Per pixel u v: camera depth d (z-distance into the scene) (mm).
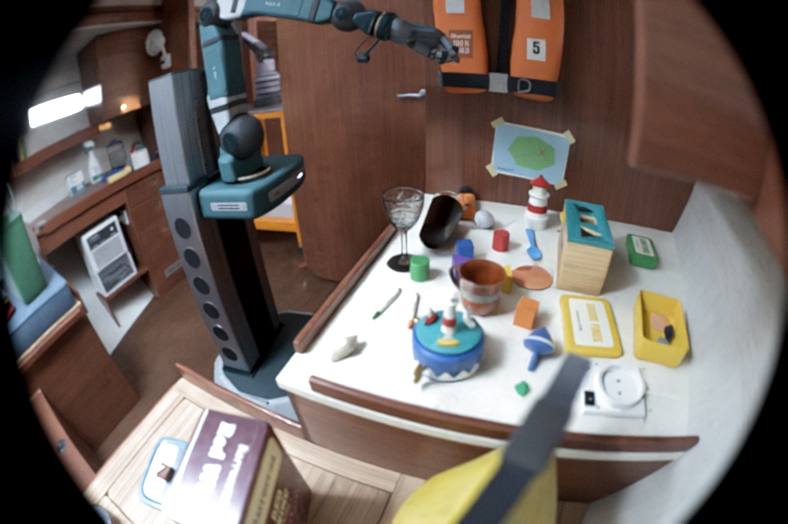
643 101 171
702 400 332
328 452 553
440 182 1049
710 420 284
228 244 943
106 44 1303
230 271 959
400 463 495
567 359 232
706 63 134
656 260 662
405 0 1131
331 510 451
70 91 1349
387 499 472
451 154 994
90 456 692
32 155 1020
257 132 771
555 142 867
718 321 393
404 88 1330
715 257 491
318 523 428
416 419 411
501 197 1005
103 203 1367
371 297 653
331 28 1280
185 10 1469
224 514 248
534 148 898
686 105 157
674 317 518
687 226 722
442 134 973
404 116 1392
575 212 681
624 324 542
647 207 842
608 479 367
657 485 301
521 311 549
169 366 1389
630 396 396
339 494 479
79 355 885
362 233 1754
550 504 258
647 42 149
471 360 463
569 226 626
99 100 1432
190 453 306
